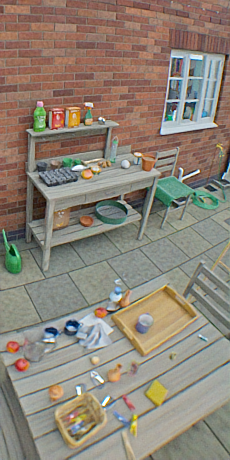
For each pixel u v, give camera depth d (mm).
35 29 2355
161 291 1588
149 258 2817
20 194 3004
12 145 2743
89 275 2695
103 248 3037
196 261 2662
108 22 2506
